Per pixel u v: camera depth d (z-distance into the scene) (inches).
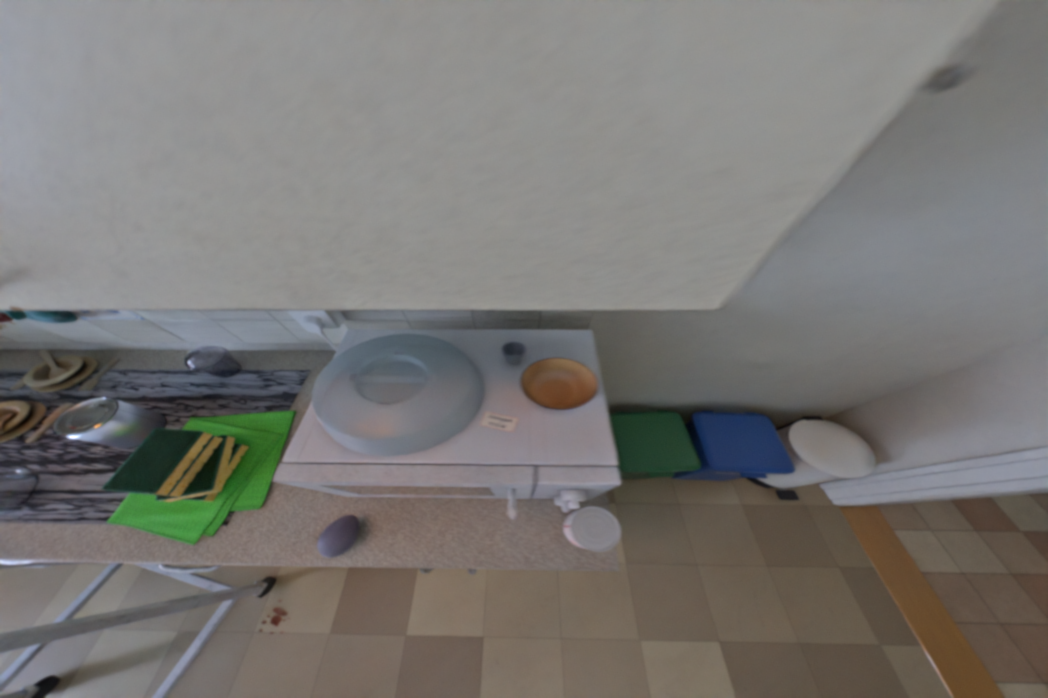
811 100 5.66
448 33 4.96
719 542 51.78
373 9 4.74
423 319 31.73
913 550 50.73
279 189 7.27
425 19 4.82
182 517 24.90
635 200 7.40
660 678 41.87
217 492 25.84
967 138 17.03
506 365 22.94
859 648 43.48
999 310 29.82
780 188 7.10
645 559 50.40
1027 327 32.15
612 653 43.47
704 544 51.63
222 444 26.28
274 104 5.81
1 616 46.85
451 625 45.56
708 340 35.03
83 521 25.18
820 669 42.22
